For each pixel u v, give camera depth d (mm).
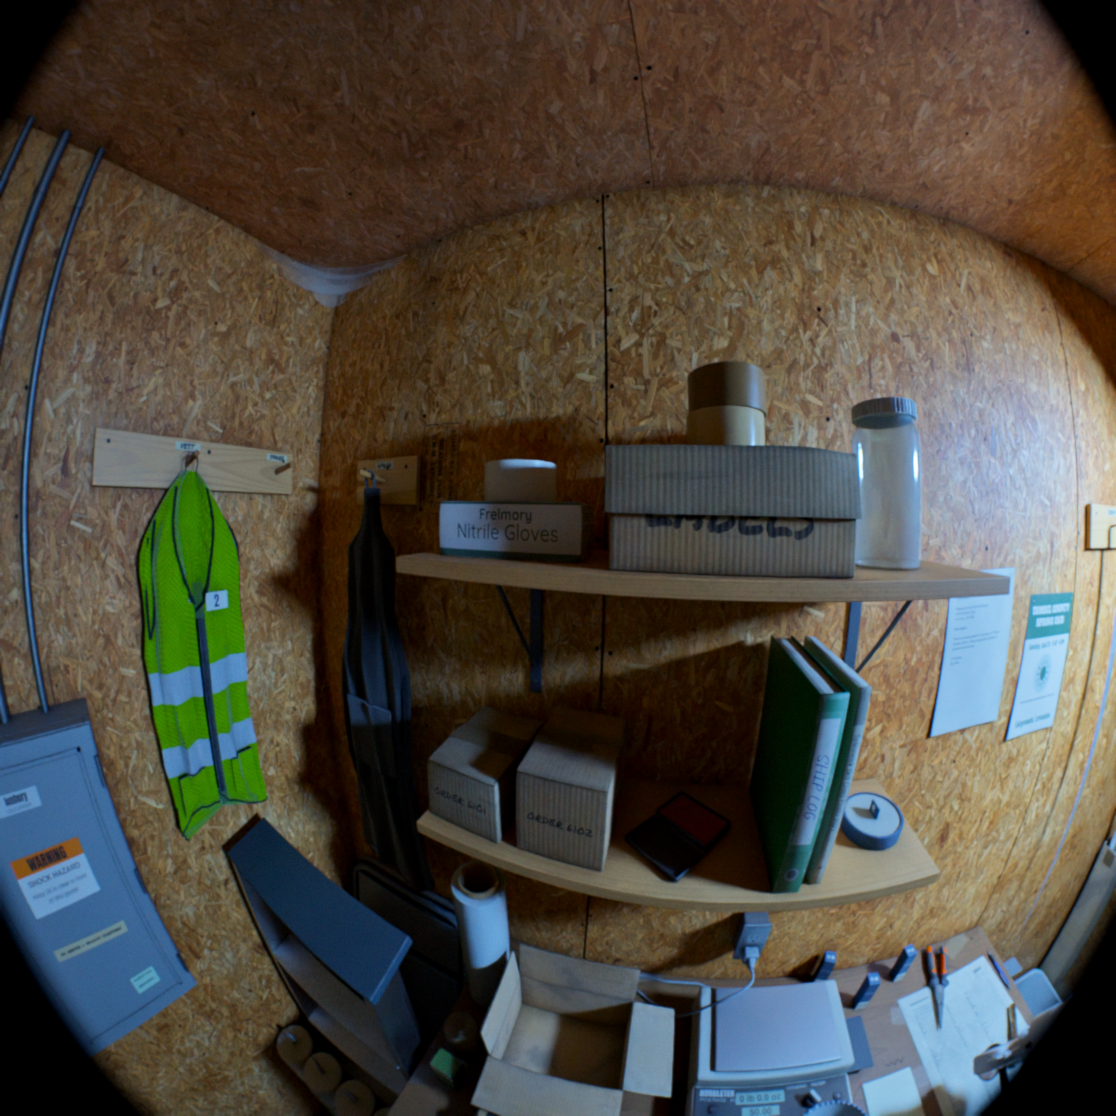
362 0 212
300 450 807
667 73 351
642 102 408
